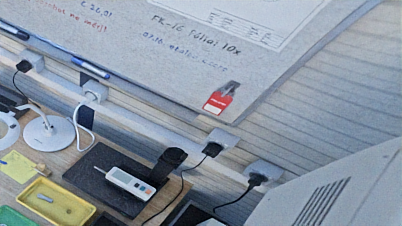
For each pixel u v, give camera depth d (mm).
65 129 1333
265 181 1023
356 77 656
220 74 815
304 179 683
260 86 778
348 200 478
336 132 784
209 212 1361
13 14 1096
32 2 989
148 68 942
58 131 1324
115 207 1148
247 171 1035
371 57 616
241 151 1044
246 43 705
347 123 749
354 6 559
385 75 630
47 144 1299
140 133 1306
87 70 1064
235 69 777
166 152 939
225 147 993
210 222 1184
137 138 1355
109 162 1232
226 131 999
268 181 1018
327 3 570
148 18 794
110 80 1044
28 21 1081
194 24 737
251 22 660
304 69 694
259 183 1004
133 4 785
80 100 1273
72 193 1185
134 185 1087
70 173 1208
